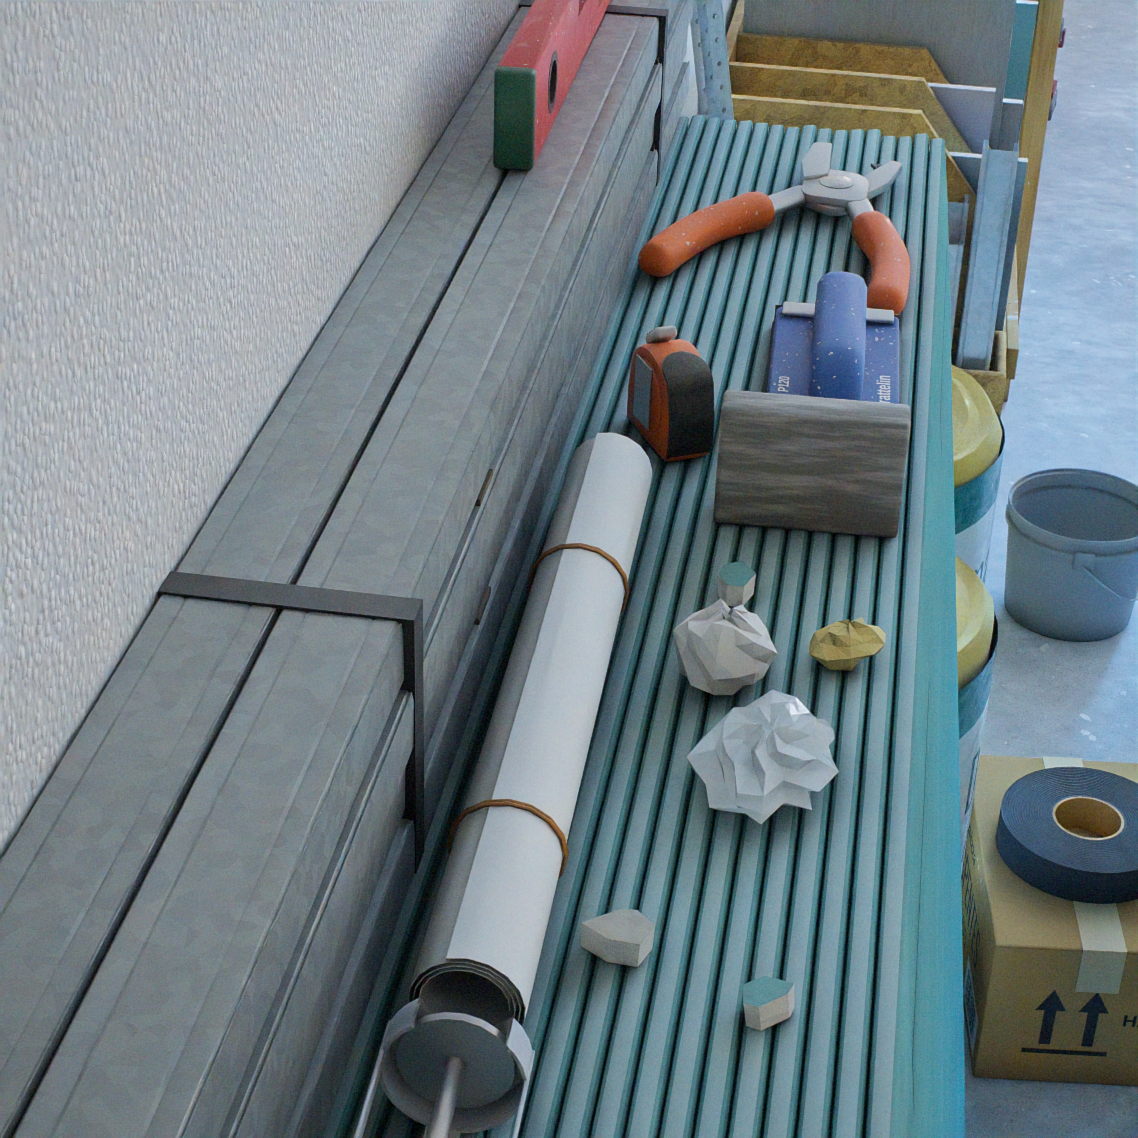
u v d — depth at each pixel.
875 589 1.167
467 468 0.995
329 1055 0.815
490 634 1.084
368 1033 0.864
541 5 1.381
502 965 0.837
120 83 0.789
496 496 1.056
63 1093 0.657
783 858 0.966
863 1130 0.838
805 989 0.894
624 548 1.117
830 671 1.092
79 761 0.798
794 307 1.411
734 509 1.204
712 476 1.259
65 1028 0.685
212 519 0.948
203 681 0.844
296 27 1.011
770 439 1.180
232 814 0.774
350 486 0.976
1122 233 4.716
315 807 0.779
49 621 0.778
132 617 0.869
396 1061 0.827
